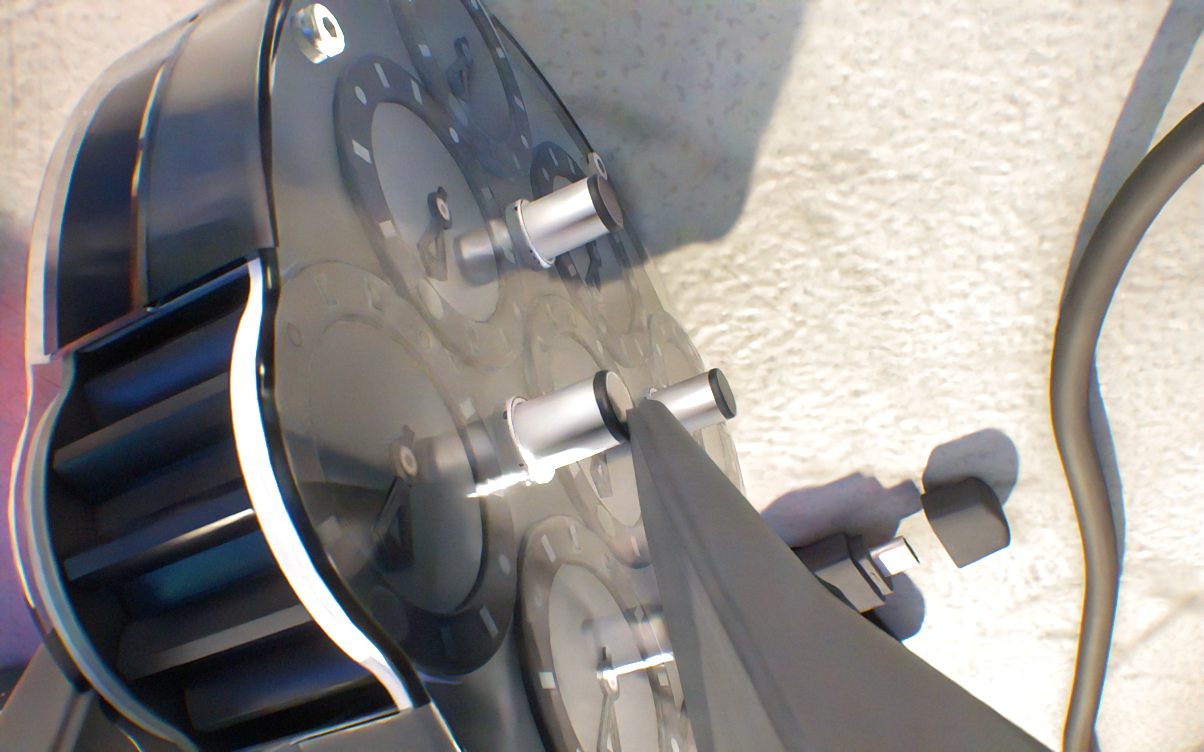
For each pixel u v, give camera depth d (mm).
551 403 95
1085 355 178
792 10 146
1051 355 187
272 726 81
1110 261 163
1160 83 154
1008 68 152
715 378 134
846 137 159
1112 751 276
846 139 159
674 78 153
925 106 156
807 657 65
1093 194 166
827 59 151
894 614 233
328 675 71
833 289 177
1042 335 184
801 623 67
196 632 69
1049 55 151
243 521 66
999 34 149
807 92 154
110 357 81
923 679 62
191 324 92
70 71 148
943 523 202
